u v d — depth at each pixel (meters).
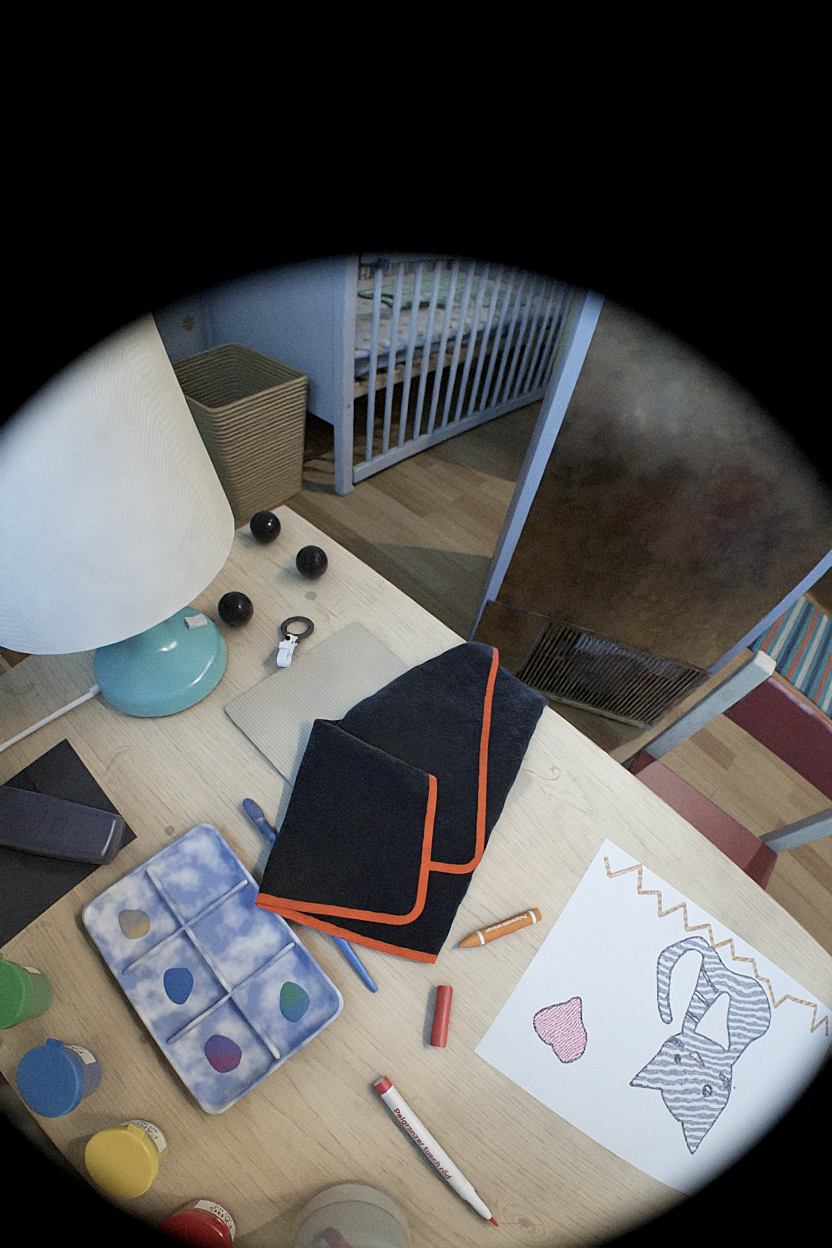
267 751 0.396
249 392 1.200
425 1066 0.311
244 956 0.327
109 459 0.194
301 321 0.969
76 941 0.322
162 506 0.232
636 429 0.522
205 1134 0.279
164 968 0.318
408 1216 0.268
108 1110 0.278
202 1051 0.298
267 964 0.319
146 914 0.331
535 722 0.423
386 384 1.163
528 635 0.905
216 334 1.185
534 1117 0.301
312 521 1.273
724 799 1.014
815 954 0.363
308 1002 0.318
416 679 0.428
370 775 0.377
